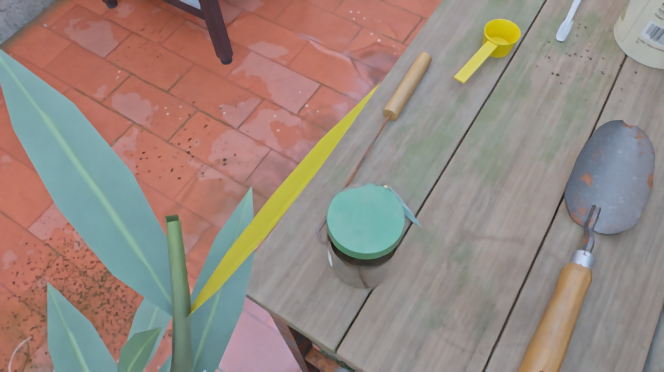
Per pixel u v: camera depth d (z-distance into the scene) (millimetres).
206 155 1461
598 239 493
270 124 1509
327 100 1547
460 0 664
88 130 80
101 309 1247
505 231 501
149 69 1633
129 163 1457
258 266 491
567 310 428
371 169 541
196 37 1696
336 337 456
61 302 114
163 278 85
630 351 441
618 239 493
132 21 1745
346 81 1581
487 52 585
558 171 532
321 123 1505
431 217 511
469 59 613
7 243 1344
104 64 1650
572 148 546
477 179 531
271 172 1426
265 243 503
